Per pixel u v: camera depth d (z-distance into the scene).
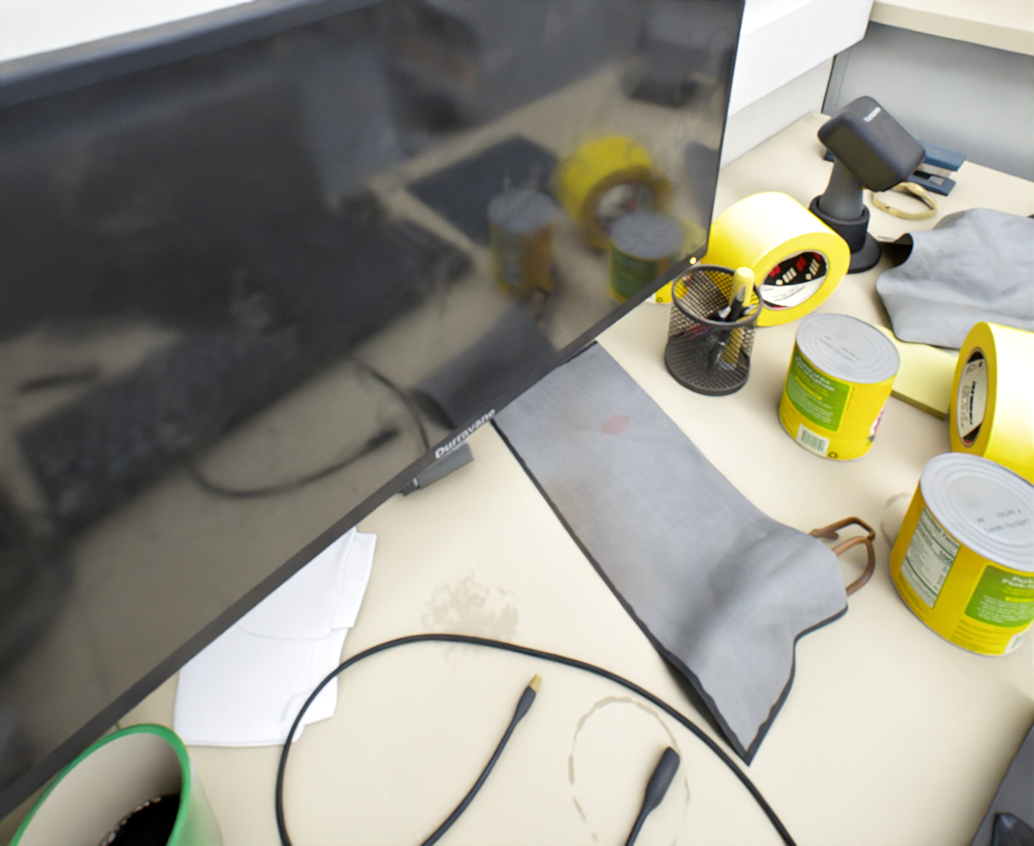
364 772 0.480
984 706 0.502
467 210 0.384
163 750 0.432
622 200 0.487
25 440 0.274
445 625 0.542
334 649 0.529
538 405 0.692
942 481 0.515
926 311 0.742
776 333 0.760
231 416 0.332
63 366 0.271
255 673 0.523
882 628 0.535
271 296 0.319
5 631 0.302
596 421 0.674
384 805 0.468
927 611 0.530
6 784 0.335
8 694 0.316
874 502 0.608
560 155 0.420
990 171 0.992
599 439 0.659
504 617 0.544
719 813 0.459
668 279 0.585
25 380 0.264
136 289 0.276
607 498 0.612
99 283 0.266
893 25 1.018
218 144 0.274
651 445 0.652
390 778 0.477
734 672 0.491
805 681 0.510
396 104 0.323
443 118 0.345
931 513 0.499
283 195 0.302
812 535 0.560
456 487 0.629
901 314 0.747
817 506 0.606
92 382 0.281
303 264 0.324
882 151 0.750
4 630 0.302
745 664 0.494
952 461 0.527
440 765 0.480
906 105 1.078
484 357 0.450
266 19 0.268
